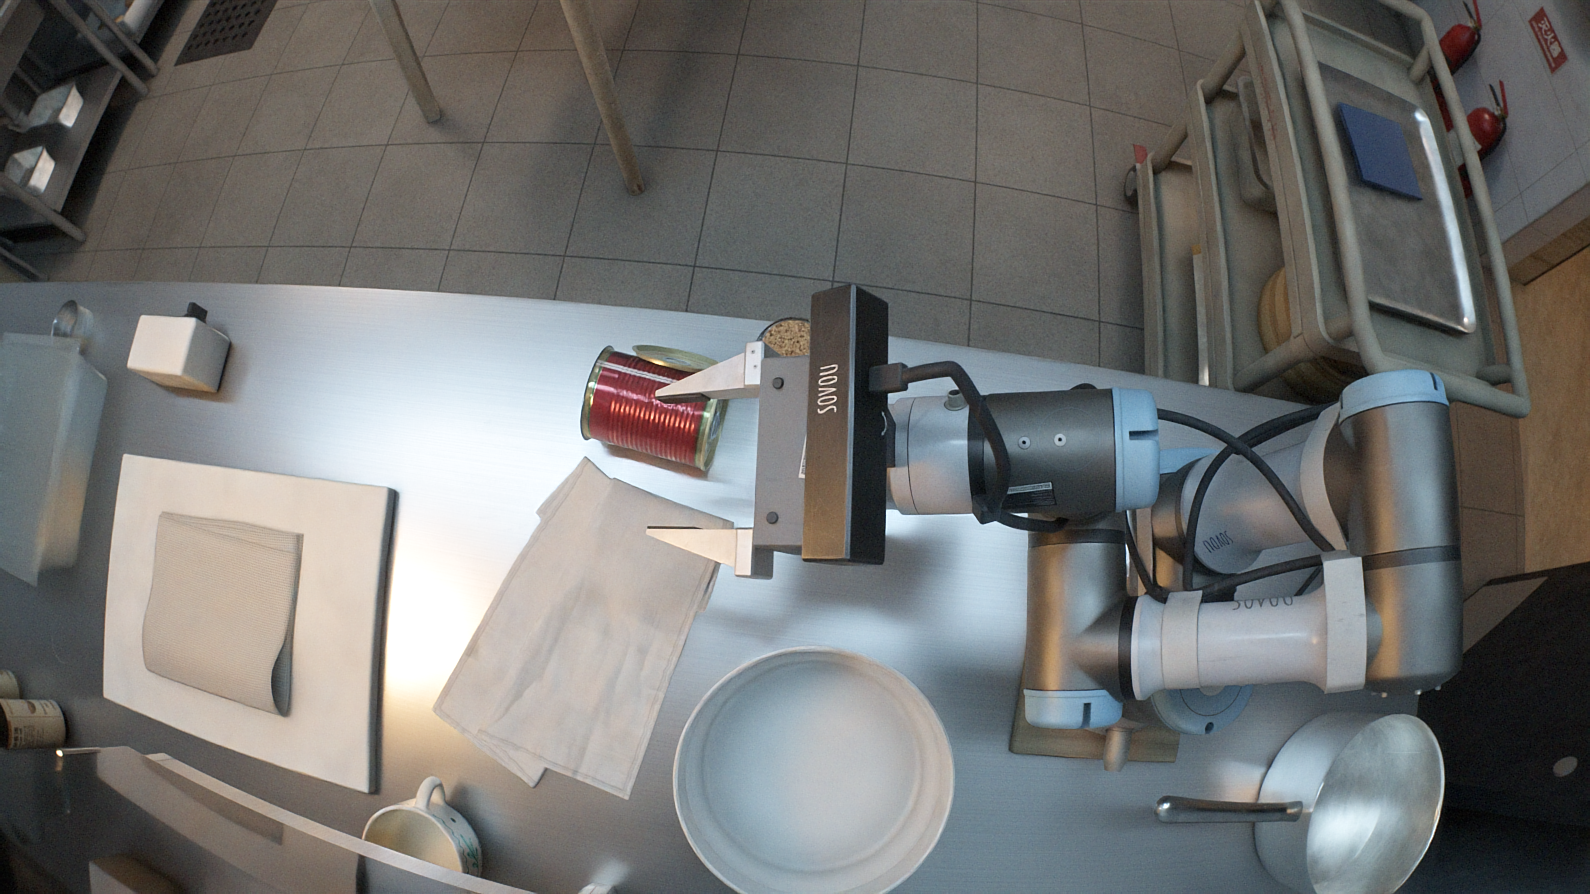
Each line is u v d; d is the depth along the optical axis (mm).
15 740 574
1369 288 937
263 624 713
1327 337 907
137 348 721
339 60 1896
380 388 797
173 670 686
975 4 1913
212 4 1984
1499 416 1685
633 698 732
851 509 350
